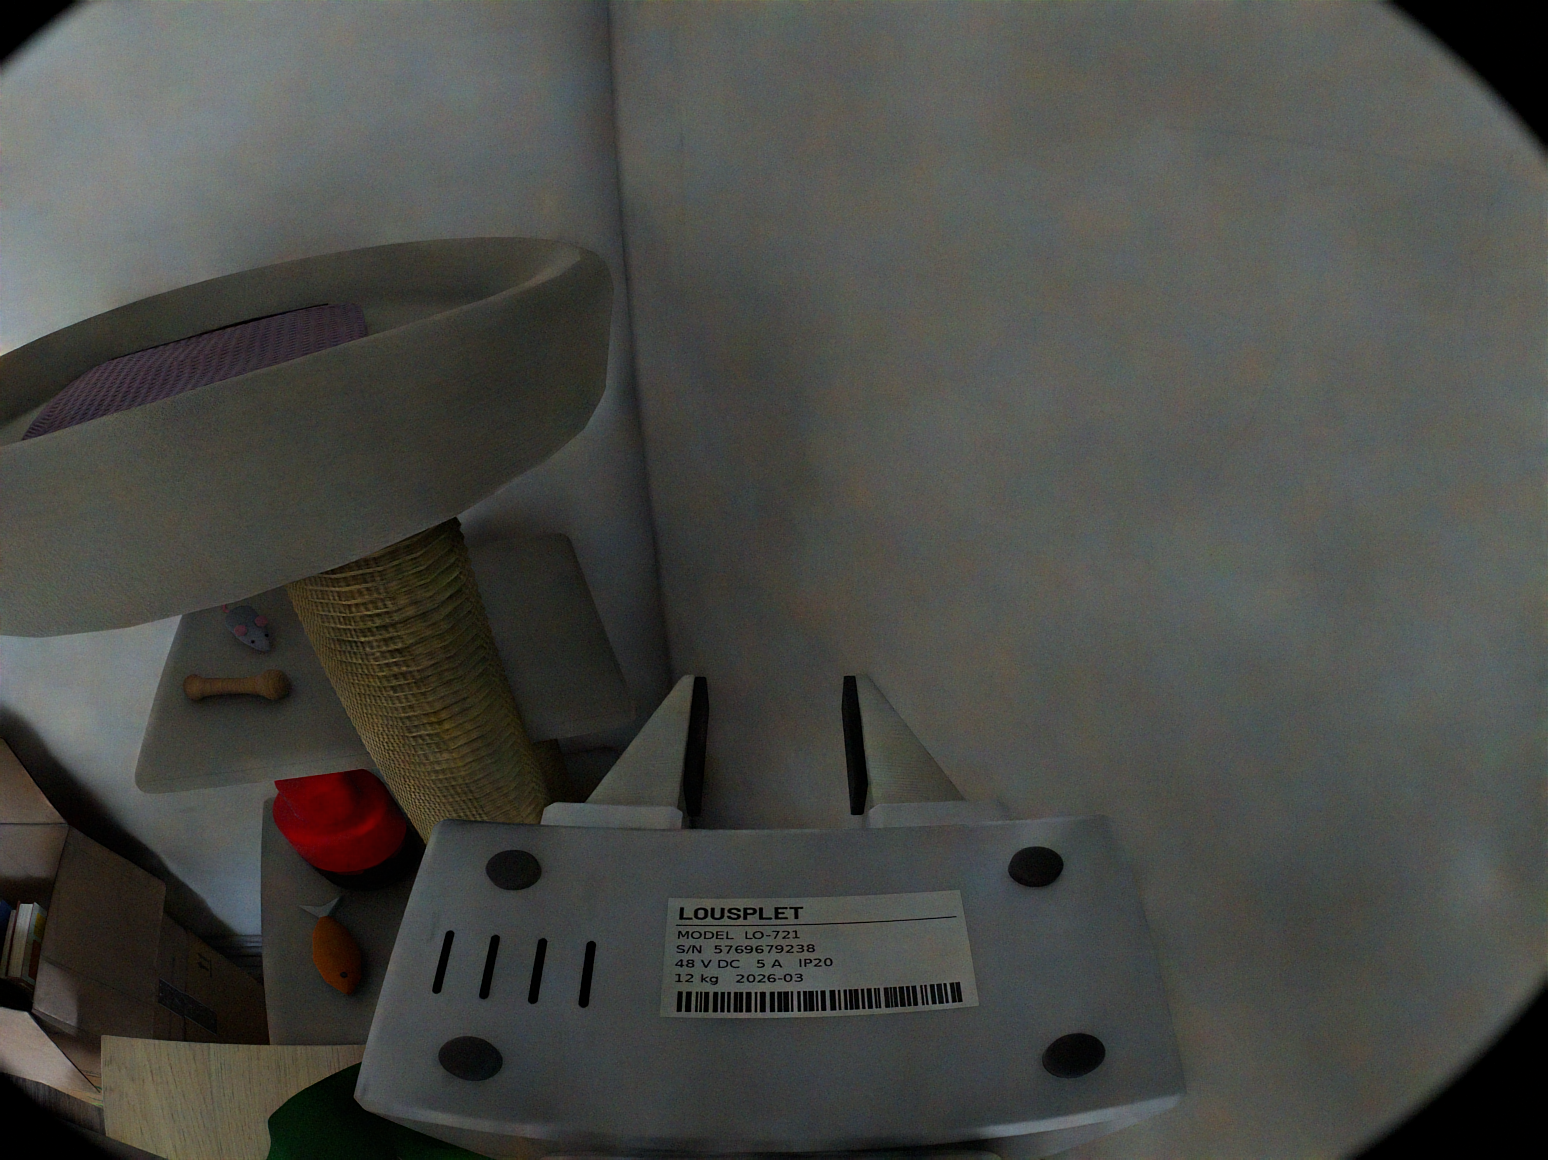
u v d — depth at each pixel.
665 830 0.096
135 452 0.166
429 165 0.521
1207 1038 0.126
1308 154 0.077
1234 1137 0.109
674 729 0.141
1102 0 0.094
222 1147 0.319
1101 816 0.093
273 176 0.488
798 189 0.250
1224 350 0.109
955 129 0.155
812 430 0.299
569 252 0.314
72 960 0.570
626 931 0.082
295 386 0.185
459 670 0.334
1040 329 0.154
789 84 0.228
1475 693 0.074
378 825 0.642
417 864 0.713
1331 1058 0.090
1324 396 0.092
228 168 0.470
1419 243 0.067
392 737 0.343
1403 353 0.076
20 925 0.638
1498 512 0.068
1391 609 0.088
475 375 0.224
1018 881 0.085
